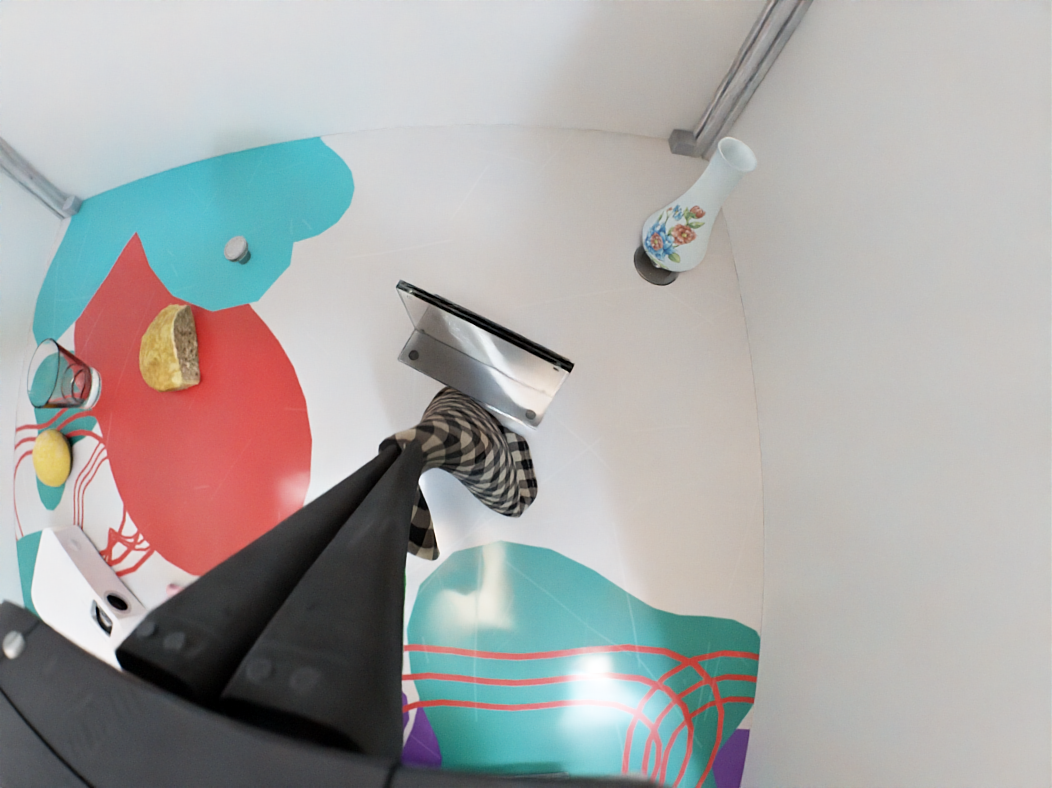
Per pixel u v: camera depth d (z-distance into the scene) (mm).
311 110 451
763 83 381
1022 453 147
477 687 398
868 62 222
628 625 424
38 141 281
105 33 202
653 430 465
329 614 65
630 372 474
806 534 376
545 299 482
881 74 214
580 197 512
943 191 193
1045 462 127
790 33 303
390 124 504
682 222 388
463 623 411
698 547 445
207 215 469
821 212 339
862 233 289
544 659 410
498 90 462
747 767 385
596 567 433
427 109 485
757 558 448
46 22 123
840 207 311
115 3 173
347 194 488
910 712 190
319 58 371
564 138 529
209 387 430
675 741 398
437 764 374
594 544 437
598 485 449
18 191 313
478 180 505
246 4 265
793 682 351
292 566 83
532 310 478
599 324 482
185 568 388
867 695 244
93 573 330
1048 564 111
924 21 144
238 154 490
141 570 378
